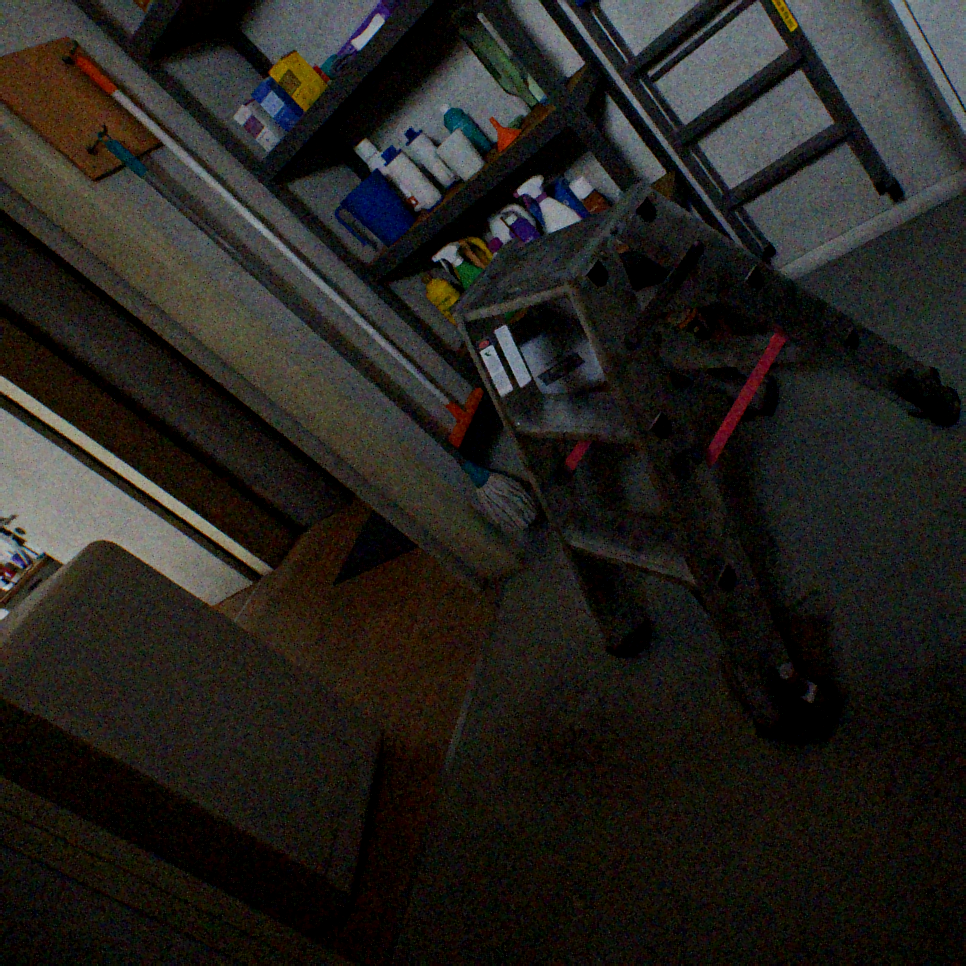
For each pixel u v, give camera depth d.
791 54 1.644
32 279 2.925
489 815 1.414
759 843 1.033
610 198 2.055
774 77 1.679
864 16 1.657
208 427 3.270
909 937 0.851
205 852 1.392
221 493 3.461
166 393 3.186
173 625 1.520
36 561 3.890
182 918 1.092
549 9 1.776
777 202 1.957
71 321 3.029
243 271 1.697
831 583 1.253
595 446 2.170
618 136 1.942
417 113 2.030
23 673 1.249
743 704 1.202
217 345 1.664
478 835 1.398
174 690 1.432
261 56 2.019
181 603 1.567
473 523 1.893
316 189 2.018
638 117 1.861
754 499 1.530
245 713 1.522
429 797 1.569
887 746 1.009
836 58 1.719
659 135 1.916
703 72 1.799
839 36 1.690
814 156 1.831
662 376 1.007
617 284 0.975
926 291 1.645
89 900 1.027
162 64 1.801
